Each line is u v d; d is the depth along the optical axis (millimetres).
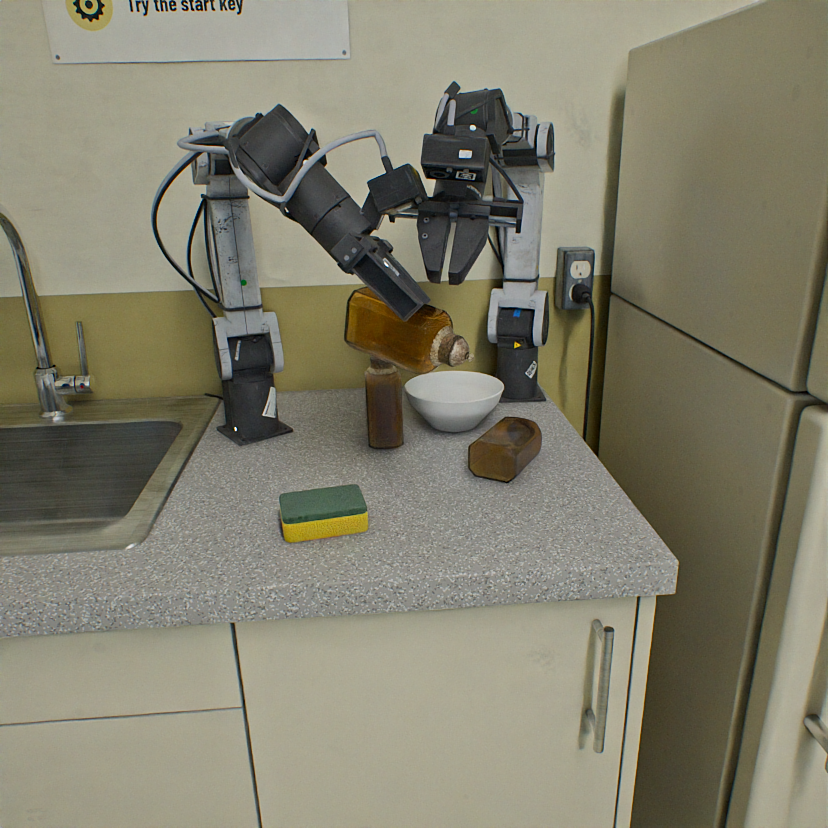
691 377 906
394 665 794
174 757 817
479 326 1260
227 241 987
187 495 893
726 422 822
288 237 1182
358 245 657
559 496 867
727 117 788
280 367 1048
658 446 1021
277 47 1080
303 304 1223
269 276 1202
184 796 839
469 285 1233
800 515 688
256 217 1167
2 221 1035
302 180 697
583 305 1206
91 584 712
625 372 1138
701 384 880
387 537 785
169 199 1147
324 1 1063
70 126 1099
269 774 837
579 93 1137
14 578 725
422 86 1116
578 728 847
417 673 800
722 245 812
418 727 828
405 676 801
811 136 644
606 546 756
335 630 772
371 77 1106
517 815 890
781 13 680
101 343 1221
